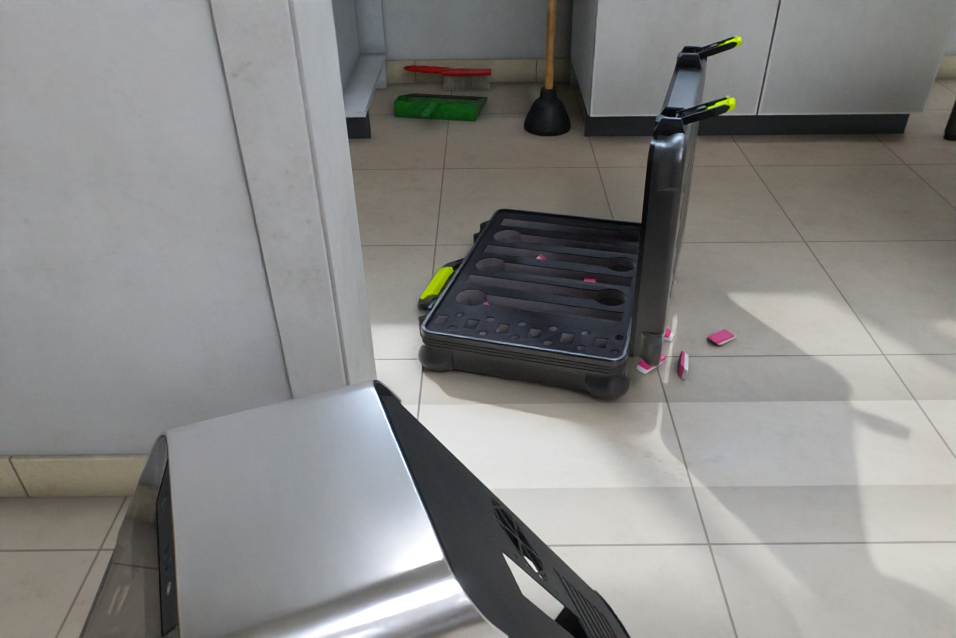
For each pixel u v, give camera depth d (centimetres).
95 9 69.9
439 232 169.1
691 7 187.5
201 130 76.7
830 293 147.9
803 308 143.8
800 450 113.4
